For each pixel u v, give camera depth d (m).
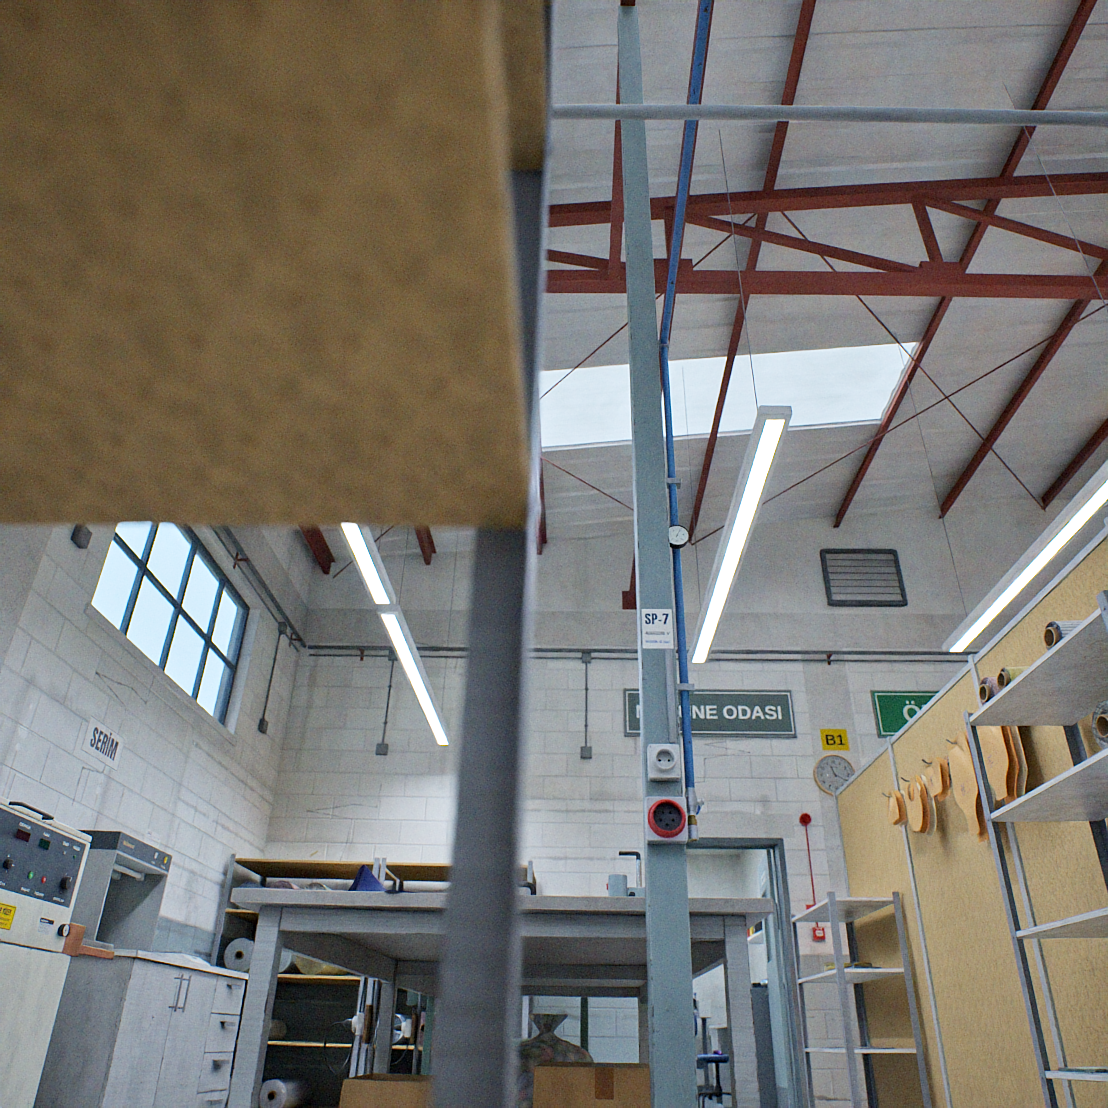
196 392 0.398
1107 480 3.673
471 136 0.283
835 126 4.822
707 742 7.432
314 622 8.070
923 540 8.445
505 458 0.440
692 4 4.155
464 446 0.432
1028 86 4.676
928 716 4.183
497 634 0.467
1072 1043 2.876
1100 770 2.223
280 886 6.155
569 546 8.466
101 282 0.340
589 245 5.402
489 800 0.421
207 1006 4.415
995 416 7.377
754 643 7.898
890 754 4.660
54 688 4.152
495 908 0.395
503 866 0.405
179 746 5.501
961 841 3.791
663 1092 1.490
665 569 2.034
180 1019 4.104
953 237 5.589
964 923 3.739
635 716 7.539
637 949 2.577
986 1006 3.509
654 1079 1.501
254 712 6.805
